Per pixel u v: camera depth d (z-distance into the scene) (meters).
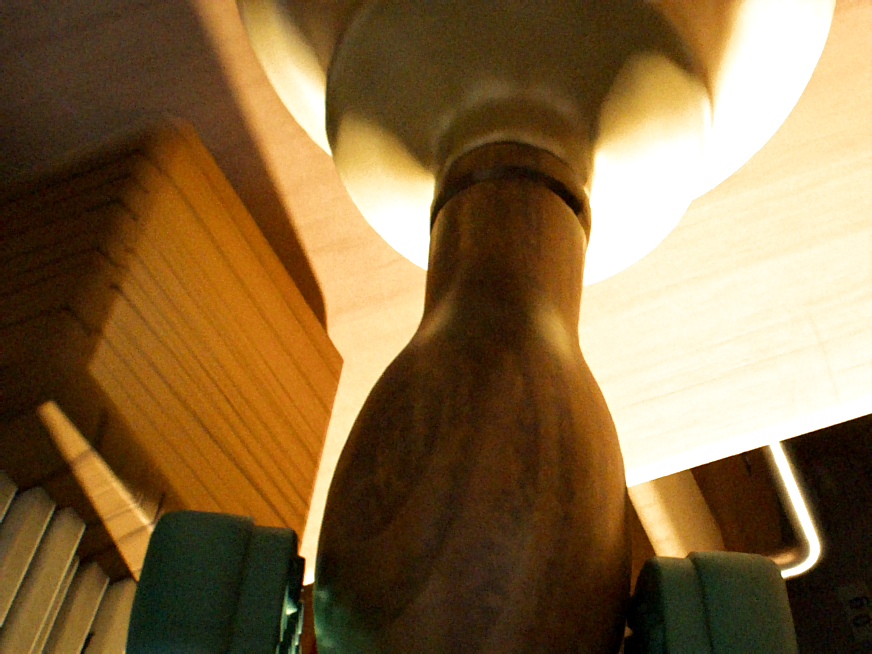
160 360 0.238
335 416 0.305
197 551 0.140
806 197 0.284
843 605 1.537
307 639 1.074
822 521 0.819
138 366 0.233
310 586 1.110
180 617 0.133
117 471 0.225
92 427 0.222
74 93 0.272
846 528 1.492
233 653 0.131
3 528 0.220
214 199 0.271
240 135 0.277
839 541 1.499
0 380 0.220
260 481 0.253
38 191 0.266
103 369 0.224
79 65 0.270
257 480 0.252
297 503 0.262
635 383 0.303
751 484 0.965
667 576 0.147
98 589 0.231
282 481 0.260
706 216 0.286
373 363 0.300
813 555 0.825
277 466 0.260
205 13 0.266
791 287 0.293
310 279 0.291
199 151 0.272
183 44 0.269
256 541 0.143
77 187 0.260
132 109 0.274
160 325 0.242
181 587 0.136
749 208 0.285
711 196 0.284
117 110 0.274
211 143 0.277
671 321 0.296
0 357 0.225
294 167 0.280
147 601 0.135
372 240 0.287
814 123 0.278
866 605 1.537
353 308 0.294
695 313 0.296
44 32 0.267
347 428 0.307
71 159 0.271
